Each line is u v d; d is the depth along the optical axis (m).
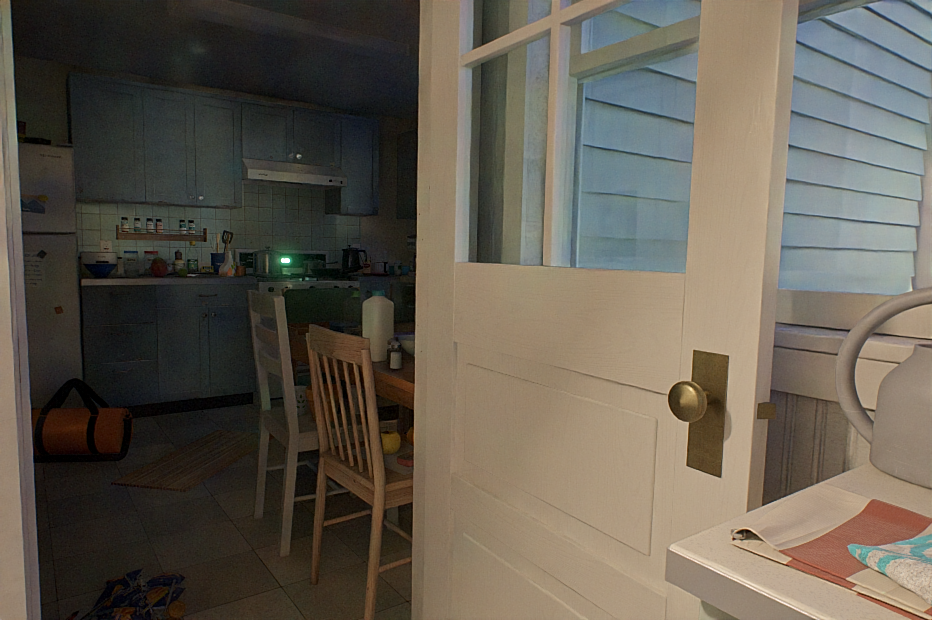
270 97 4.825
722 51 0.774
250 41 3.531
